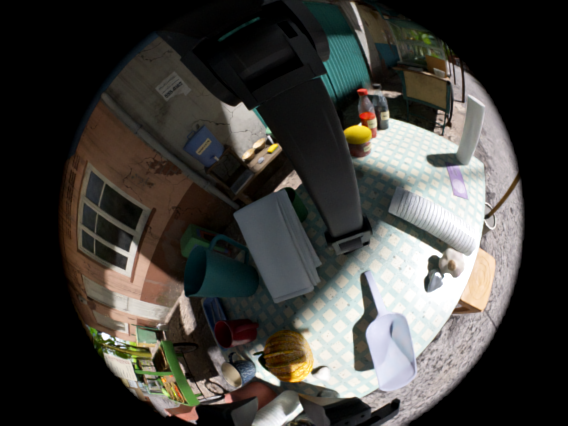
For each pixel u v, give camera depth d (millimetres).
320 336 250
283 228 289
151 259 1218
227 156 1339
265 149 1323
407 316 181
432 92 499
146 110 514
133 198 852
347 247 211
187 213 1355
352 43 991
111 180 535
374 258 279
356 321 234
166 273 1458
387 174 344
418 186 280
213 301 438
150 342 1148
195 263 320
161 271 1387
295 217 306
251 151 1366
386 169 352
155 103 540
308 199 442
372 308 231
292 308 314
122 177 638
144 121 564
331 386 163
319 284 313
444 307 135
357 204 146
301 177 121
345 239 192
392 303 214
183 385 335
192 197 1312
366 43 974
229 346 233
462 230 135
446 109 498
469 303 159
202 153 930
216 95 61
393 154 358
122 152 531
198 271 324
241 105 1093
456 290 131
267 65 51
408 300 197
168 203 1149
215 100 911
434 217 187
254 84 64
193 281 295
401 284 222
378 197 333
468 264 130
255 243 293
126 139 505
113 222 714
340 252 220
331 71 1337
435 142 279
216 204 1550
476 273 188
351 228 180
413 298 193
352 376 161
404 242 255
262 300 360
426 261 208
